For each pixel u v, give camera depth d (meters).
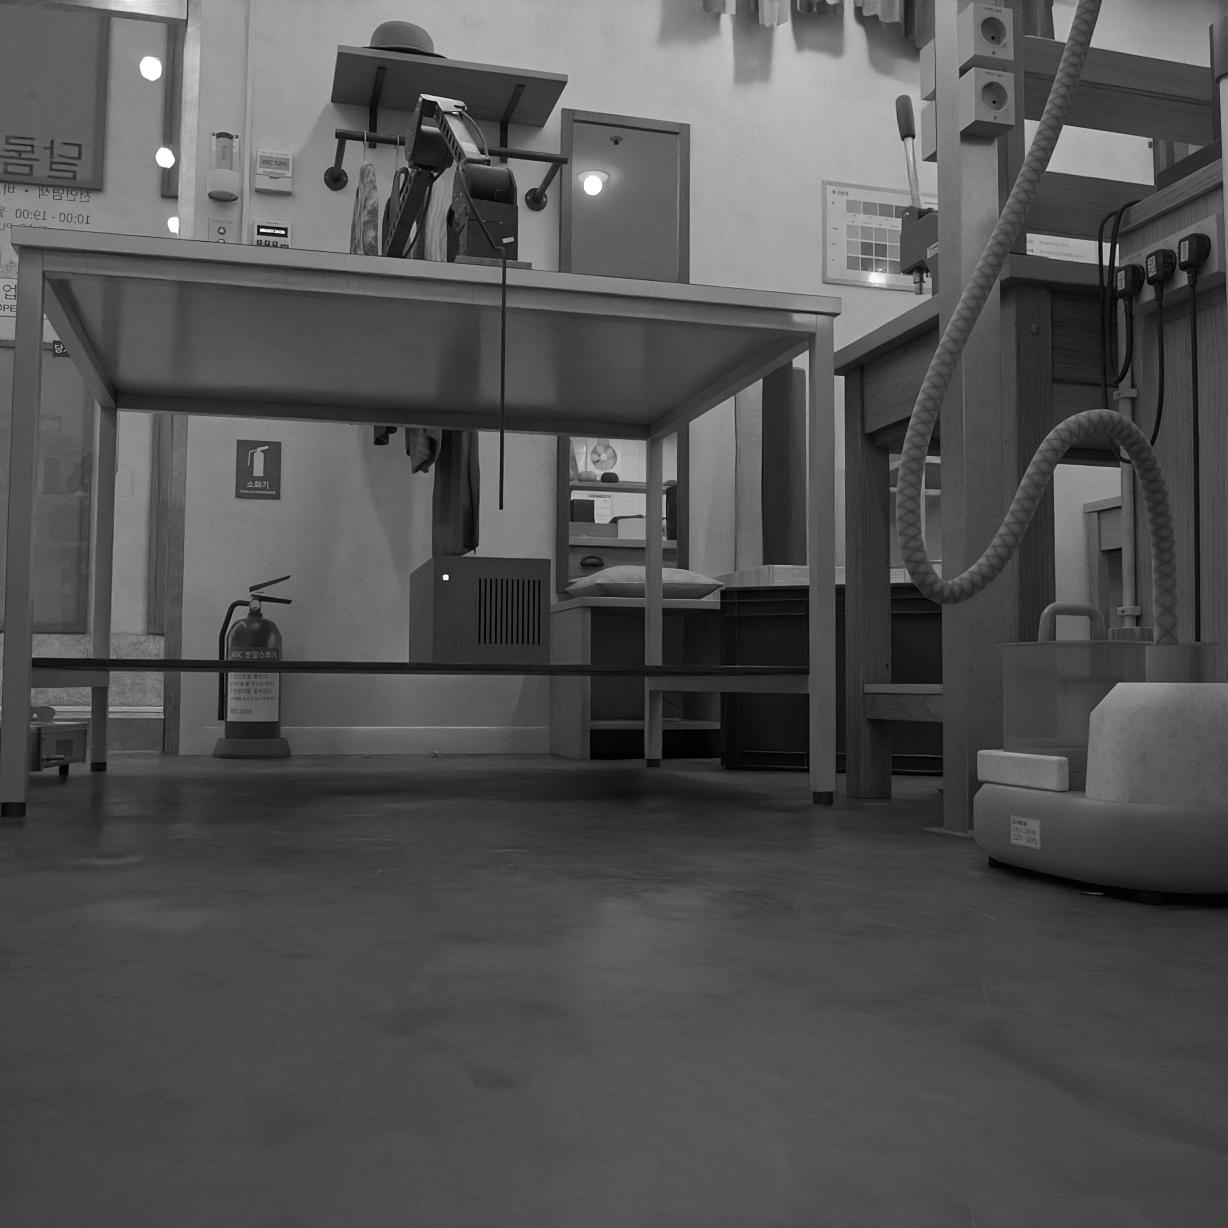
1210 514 1.596
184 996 0.778
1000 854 1.311
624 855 1.452
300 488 3.496
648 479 3.079
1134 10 4.329
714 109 3.889
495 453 3.648
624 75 3.817
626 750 3.696
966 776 1.655
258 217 3.505
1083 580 4.146
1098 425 1.148
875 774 2.216
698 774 2.795
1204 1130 0.552
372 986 0.811
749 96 3.923
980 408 1.689
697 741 3.616
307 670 2.190
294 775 2.664
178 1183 0.485
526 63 3.736
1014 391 1.785
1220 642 1.575
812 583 2.141
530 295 2.023
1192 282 1.557
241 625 3.268
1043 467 1.132
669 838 1.617
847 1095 0.601
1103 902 1.147
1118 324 1.750
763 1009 0.761
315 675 3.479
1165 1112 0.576
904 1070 0.640
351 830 1.675
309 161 3.551
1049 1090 0.608
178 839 1.558
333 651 3.495
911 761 2.804
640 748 3.708
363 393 2.760
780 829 1.727
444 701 3.569
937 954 0.921
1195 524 1.542
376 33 3.403
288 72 3.548
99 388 2.575
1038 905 1.131
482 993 0.796
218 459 3.442
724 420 3.841
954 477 1.699
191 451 3.424
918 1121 0.564
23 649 1.801
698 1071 0.637
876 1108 0.582
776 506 3.485
